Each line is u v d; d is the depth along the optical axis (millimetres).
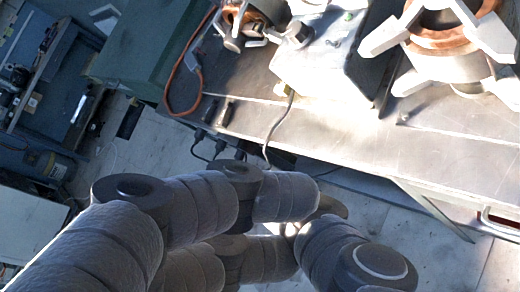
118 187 98
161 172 2587
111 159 3267
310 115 663
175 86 1062
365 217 1439
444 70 391
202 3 1180
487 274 1068
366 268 106
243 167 133
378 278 103
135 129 3168
